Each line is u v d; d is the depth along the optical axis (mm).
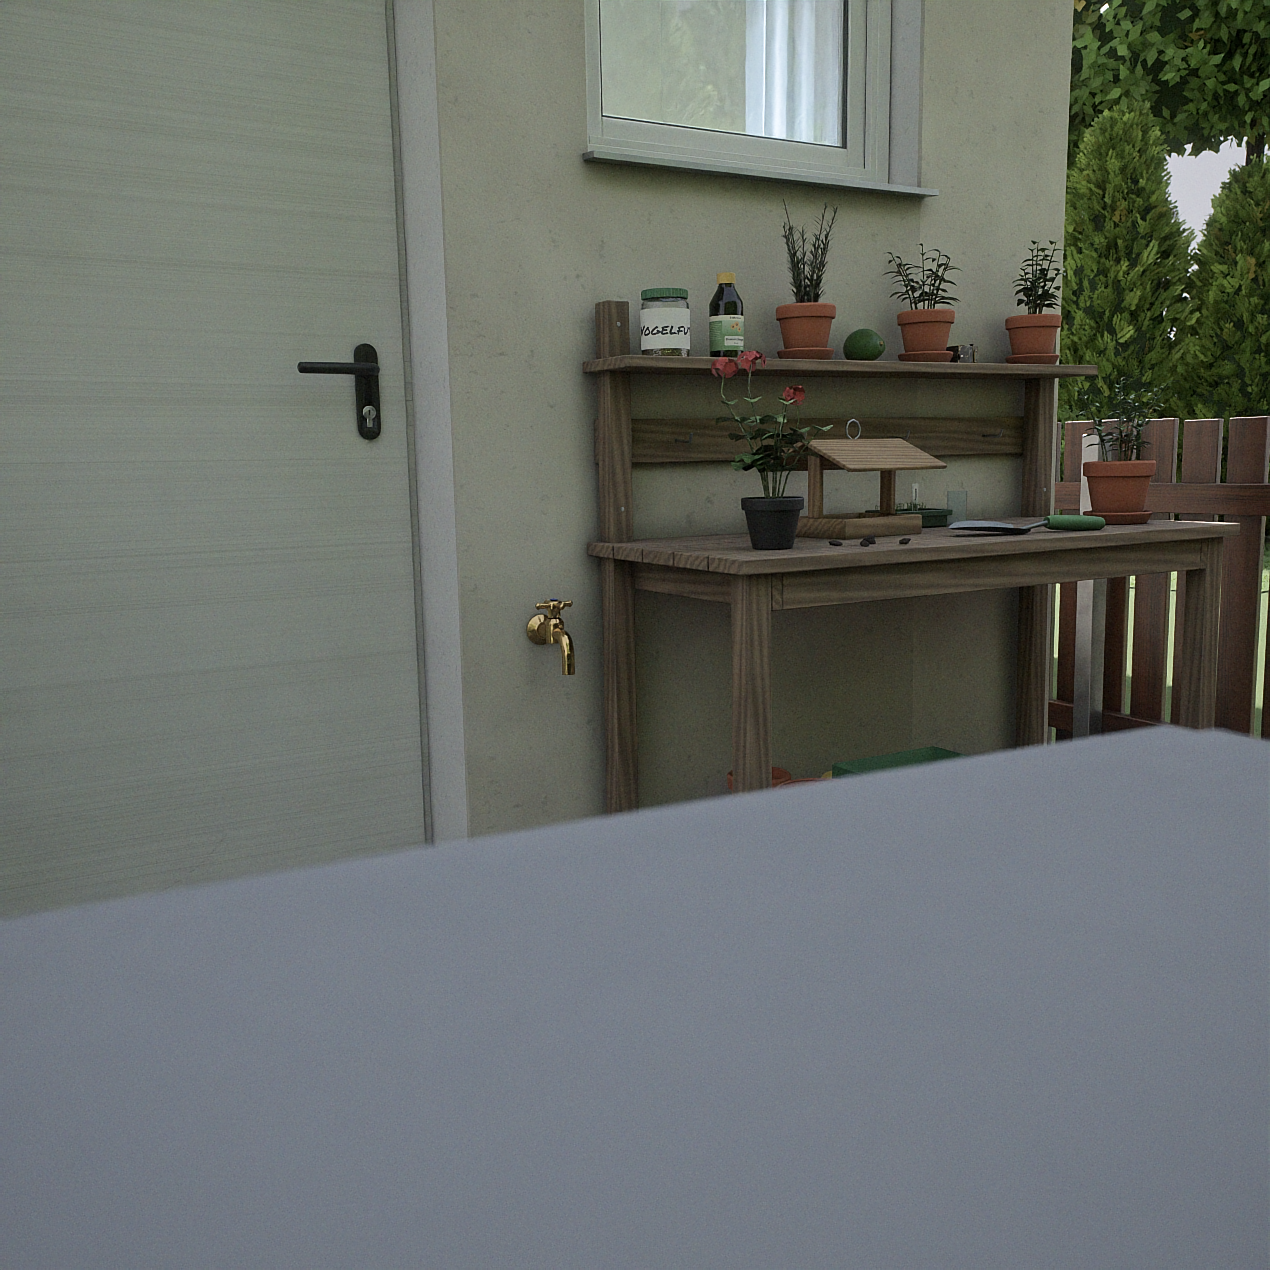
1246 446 2779
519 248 2098
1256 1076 154
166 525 2041
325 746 2218
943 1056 159
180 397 2030
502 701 2178
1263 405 11830
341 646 2211
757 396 2376
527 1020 171
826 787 334
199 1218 129
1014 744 2842
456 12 1999
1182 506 2890
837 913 208
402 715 2284
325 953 196
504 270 2089
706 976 184
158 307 1999
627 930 202
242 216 2047
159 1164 139
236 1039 168
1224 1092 150
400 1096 152
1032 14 2612
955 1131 142
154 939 204
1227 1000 174
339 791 2240
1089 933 198
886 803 272
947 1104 148
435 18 1985
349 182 2127
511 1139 142
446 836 2281
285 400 2114
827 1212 127
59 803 2009
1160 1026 167
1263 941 194
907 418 2543
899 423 2534
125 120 1946
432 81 2019
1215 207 12191
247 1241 125
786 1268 119
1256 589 2788
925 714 2692
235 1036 169
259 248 2066
